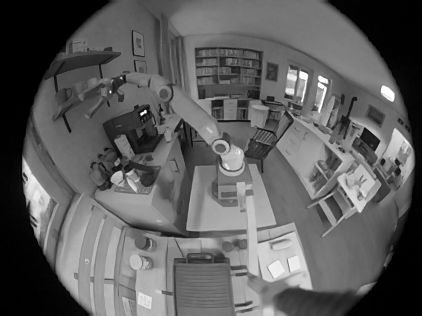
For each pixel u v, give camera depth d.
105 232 0.462
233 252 0.425
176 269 0.296
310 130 1.270
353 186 0.601
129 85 0.805
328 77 2.293
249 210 0.295
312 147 1.291
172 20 0.843
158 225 0.715
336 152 0.866
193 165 1.968
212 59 2.218
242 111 3.262
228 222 0.549
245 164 0.563
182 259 0.336
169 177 0.762
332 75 2.159
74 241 0.181
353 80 1.407
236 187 0.474
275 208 1.320
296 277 0.063
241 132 2.894
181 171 1.088
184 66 2.435
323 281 0.446
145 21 0.464
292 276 0.066
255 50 2.020
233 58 2.218
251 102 3.010
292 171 1.806
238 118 3.424
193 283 0.259
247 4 0.467
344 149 0.861
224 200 0.593
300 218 1.161
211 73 2.509
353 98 2.088
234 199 0.590
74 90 0.173
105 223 0.493
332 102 2.857
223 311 0.171
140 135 0.741
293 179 1.667
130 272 0.406
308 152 1.388
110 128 0.556
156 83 0.293
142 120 0.604
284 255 0.367
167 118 1.710
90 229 0.337
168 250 0.419
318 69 2.195
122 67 0.594
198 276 0.283
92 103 0.408
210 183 0.747
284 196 1.443
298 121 1.501
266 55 2.238
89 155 0.459
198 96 2.902
